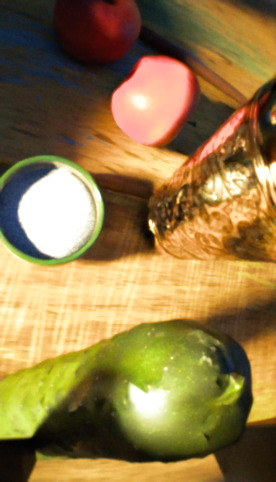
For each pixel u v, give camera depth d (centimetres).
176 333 7.9
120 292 20.8
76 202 17.5
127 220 21.8
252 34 32.3
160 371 7.0
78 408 8.0
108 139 22.0
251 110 10.0
